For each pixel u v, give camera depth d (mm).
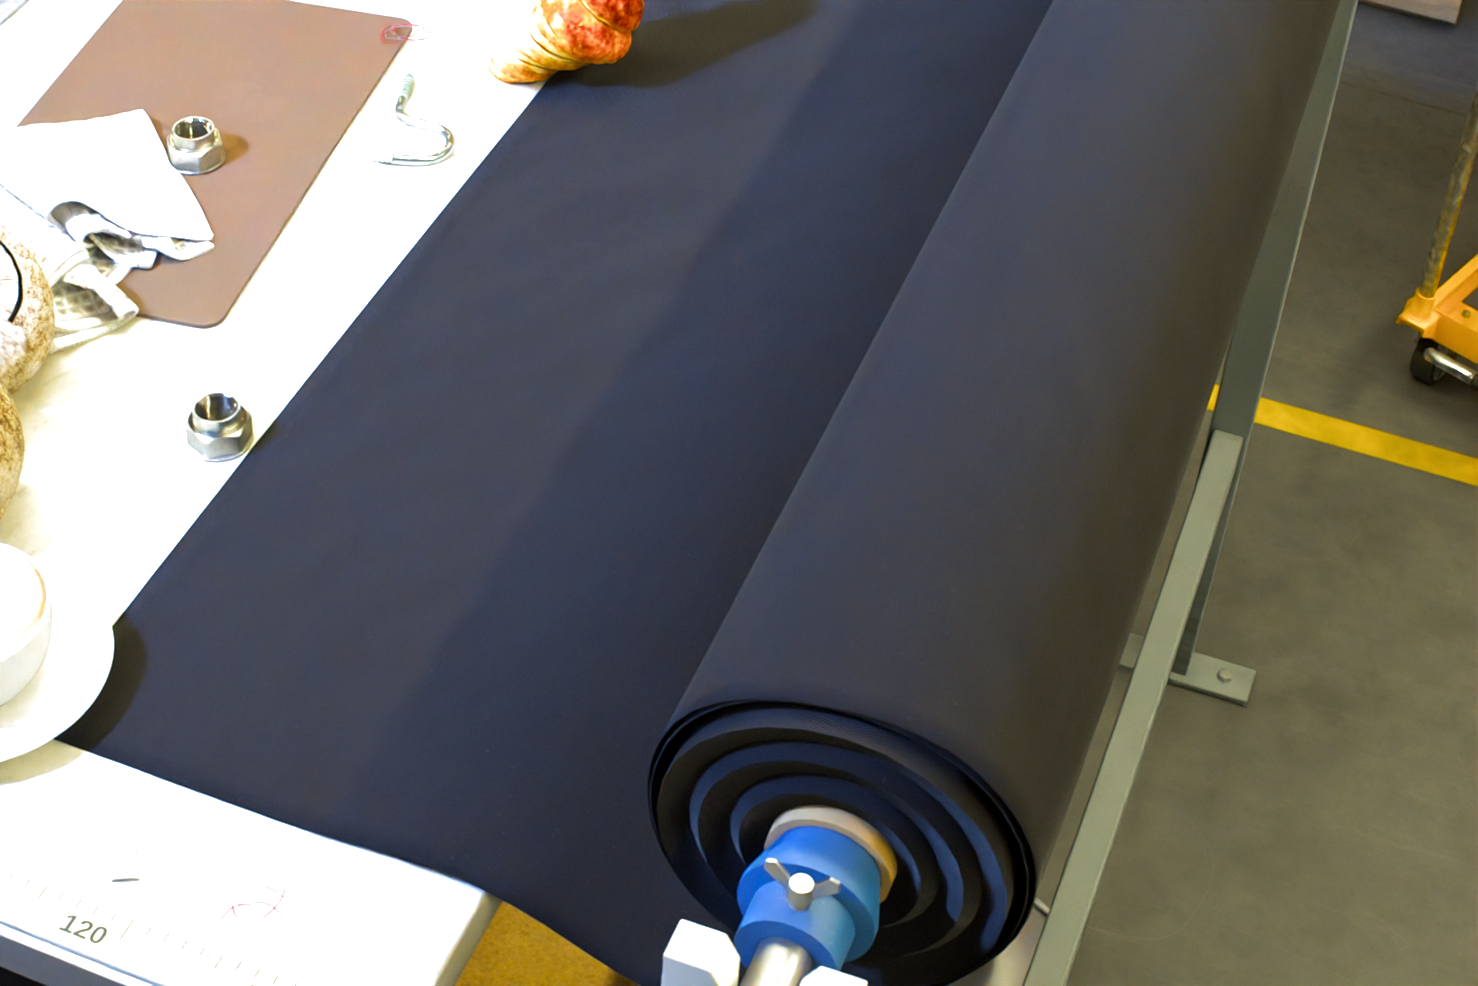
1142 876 2291
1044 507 1064
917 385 1129
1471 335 2722
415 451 1374
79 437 1371
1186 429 1181
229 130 1601
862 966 1062
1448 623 2567
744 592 1064
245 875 1144
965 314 1167
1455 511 2704
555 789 1191
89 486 1341
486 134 1615
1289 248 2101
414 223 1537
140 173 1551
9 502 1293
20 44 1681
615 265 1511
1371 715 2461
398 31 1702
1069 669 1027
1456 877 2303
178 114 1614
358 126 1617
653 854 1192
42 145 1561
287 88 1642
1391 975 2212
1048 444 1091
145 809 1170
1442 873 2306
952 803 970
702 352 1442
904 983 1052
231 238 1512
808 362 1449
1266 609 2571
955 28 1735
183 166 1559
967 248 1218
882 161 1603
